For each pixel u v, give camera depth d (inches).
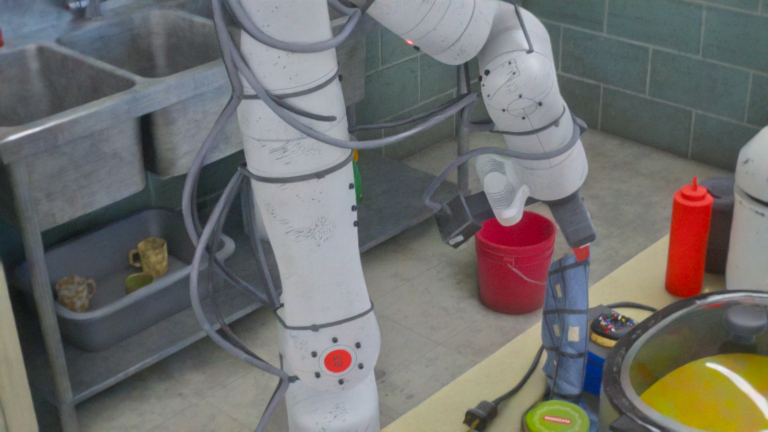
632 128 170.73
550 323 55.78
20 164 93.79
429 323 128.79
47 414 115.75
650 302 65.57
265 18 34.07
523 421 56.14
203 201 141.27
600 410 47.94
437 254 142.86
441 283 136.54
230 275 39.80
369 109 158.76
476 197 46.99
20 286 113.67
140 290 112.21
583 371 52.45
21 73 111.87
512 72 39.45
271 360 123.16
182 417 114.66
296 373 40.79
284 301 39.42
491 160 46.81
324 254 38.32
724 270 67.80
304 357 40.09
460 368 120.82
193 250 125.41
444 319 129.44
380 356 123.24
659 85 164.45
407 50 160.82
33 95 113.45
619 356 48.67
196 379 120.43
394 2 37.03
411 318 129.82
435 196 140.92
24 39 113.25
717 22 154.16
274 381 119.70
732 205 65.42
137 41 120.77
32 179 95.89
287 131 35.91
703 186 67.21
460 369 120.66
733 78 155.46
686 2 156.39
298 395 43.38
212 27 116.11
